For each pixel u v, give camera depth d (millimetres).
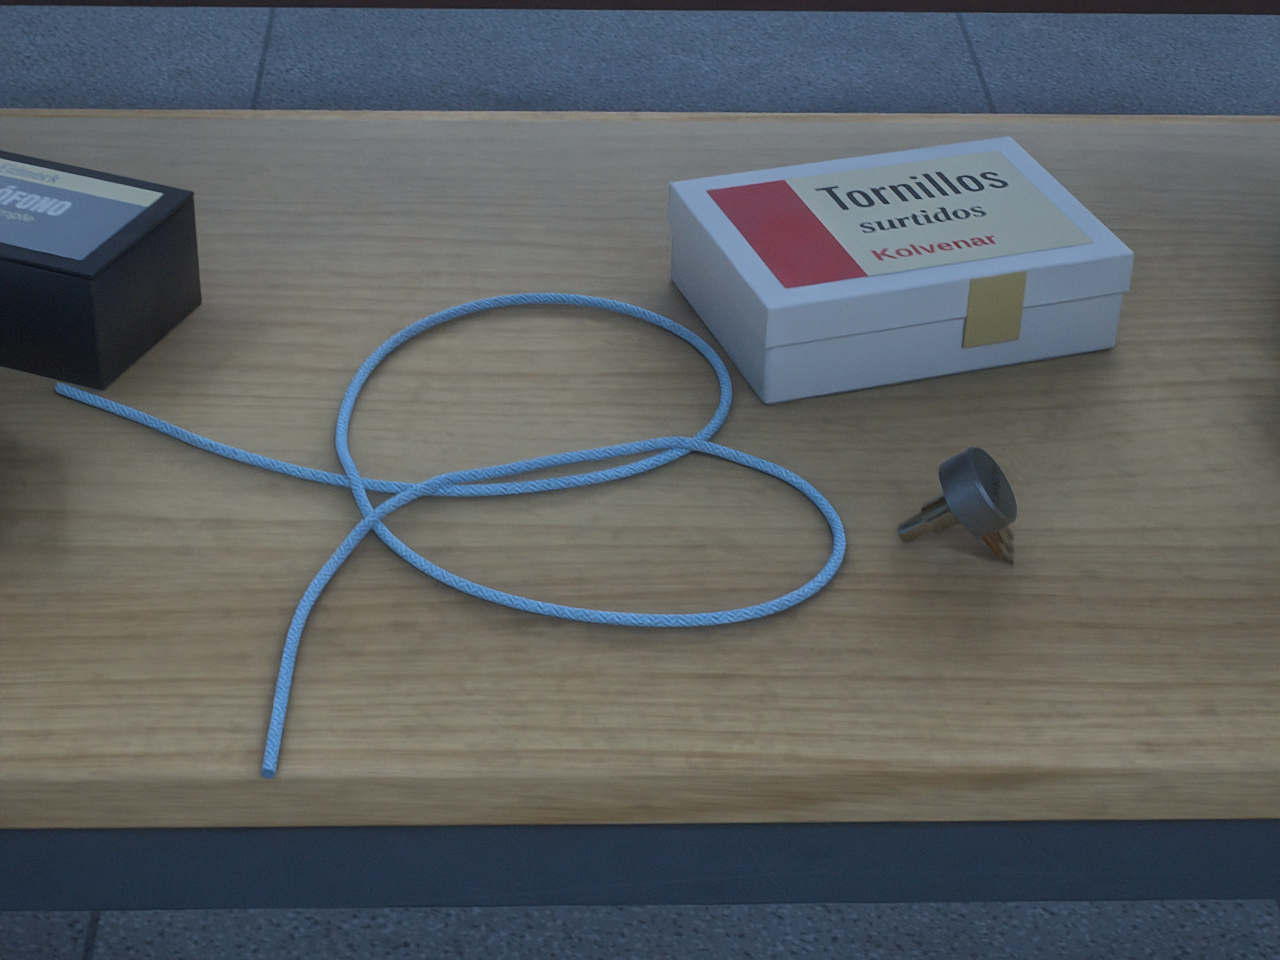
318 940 859
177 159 919
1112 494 752
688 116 959
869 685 673
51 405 778
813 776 645
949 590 710
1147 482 758
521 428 774
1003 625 697
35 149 923
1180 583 715
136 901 662
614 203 899
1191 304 849
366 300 837
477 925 867
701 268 821
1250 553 729
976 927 872
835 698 668
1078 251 802
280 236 872
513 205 896
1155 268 869
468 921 868
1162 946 867
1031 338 808
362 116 952
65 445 760
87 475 747
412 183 908
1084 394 799
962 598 707
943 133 953
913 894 672
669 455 757
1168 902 885
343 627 689
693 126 952
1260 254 879
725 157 931
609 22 1504
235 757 642
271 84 1421
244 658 676
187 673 670
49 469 749
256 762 641
